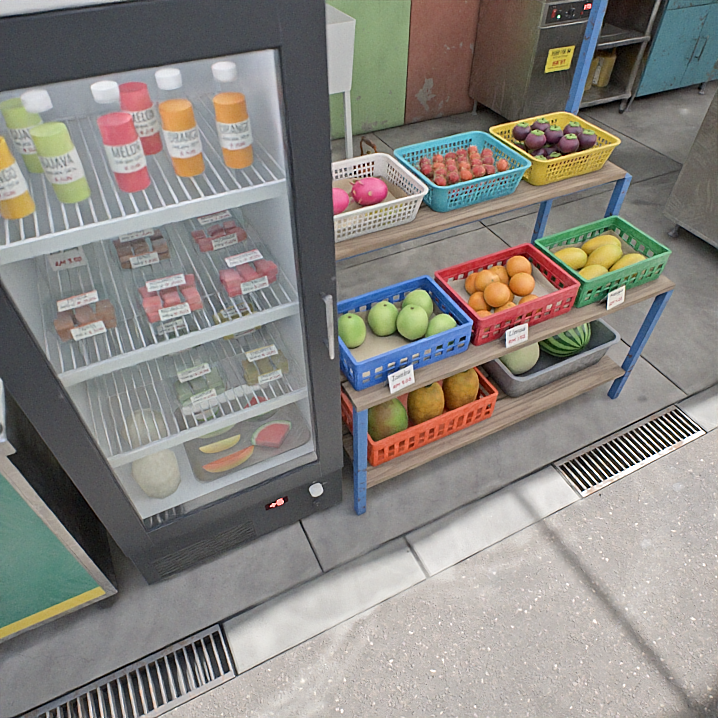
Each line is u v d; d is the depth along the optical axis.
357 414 1.388
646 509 1.778
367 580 1.622
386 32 3.375
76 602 1.389
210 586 1.609
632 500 1.803
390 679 1.437
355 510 1.773
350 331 1.456
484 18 3.526
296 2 0.726
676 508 1.780
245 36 0.726
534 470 1.892
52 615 1.379
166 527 1.378
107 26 0.651
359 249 1.423
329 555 1.675
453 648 1.489
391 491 1.830
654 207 3.091
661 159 3.504
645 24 3.678
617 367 2.003
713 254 2.773
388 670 1.452
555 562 1.657
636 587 1.602
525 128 1.677
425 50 3.568
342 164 1.561
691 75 4.028
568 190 1.641
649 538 1.708
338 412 1.386
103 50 0.665
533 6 3.139
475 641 1.502
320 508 1.715
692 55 3.838
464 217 1.521
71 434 1.040
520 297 1.661
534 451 1.939
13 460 1.016
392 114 3.770
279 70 0.781
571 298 1.582
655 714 1.377
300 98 0.815
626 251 1.818
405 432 1.652
